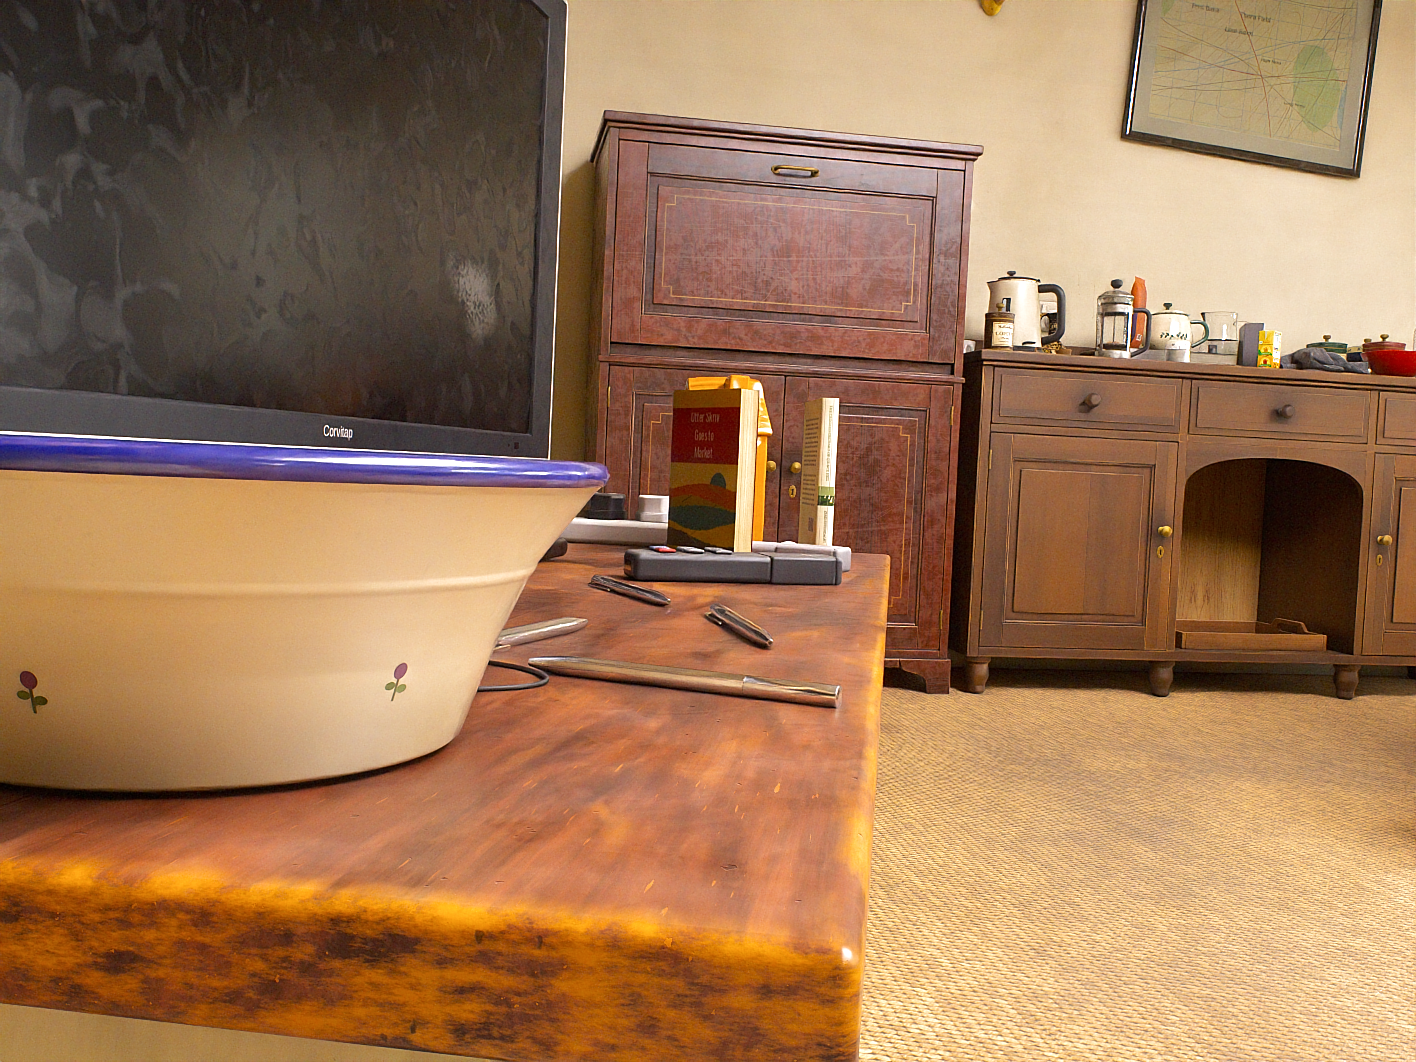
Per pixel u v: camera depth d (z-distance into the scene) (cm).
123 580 30.7
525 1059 26.3
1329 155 387.0
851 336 317.8
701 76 354.3
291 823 31.9
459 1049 26.4
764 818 34.4
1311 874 185.1
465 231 121.0
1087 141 374.7
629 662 54.8
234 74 85.7
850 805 36.2
